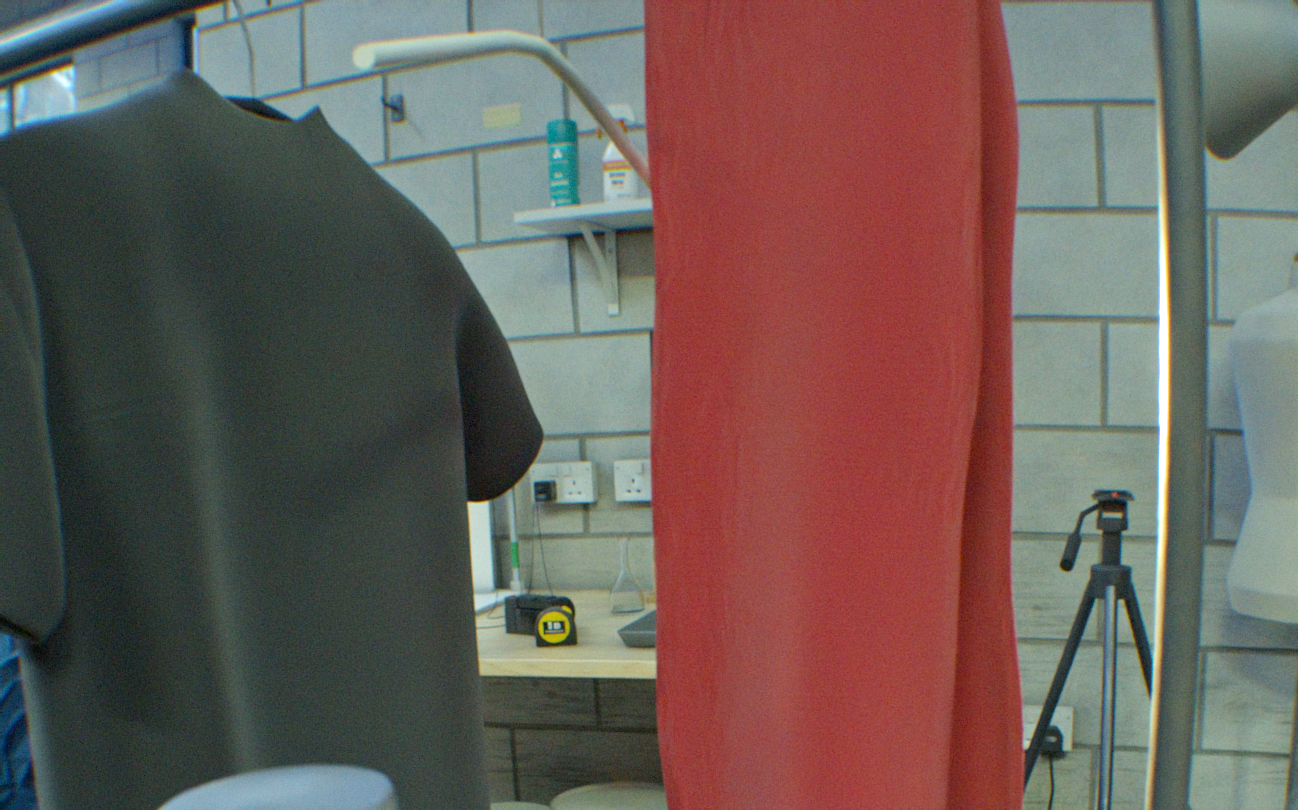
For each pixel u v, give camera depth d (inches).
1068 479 96.87
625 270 100.66
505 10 95.53
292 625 29.39
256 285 26.56
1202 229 22.54
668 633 27.19
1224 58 45.29
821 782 26.53
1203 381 23.52
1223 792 101.28
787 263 23.87
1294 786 90.65
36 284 21.10
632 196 93.29
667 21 22.77
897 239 22.96
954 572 25.43
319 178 28.73
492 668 82.40
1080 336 93.01
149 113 22.71
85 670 23.39
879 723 26.24
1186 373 23.43
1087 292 91.74
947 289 23.31
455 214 102.72
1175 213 22.49
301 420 29.03
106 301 21.92
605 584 110.11
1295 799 91.00
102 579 23.39
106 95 241.01
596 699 113.97
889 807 26.75
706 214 24.05
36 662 22.01
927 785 26.87
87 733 23.53
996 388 26.23
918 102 22.04
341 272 30.02
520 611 89.37
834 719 26.15
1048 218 90.62
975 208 22.81
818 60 22.27
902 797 26.77
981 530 27.53
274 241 26.90
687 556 26.69
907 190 22.62
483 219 102.22
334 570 31.08
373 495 32.67
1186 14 21.06
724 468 26.00
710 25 22.66
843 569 25.32
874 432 24.37
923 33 21.59
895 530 25.03
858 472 24.68
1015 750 28.47
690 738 28.01
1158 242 88.96
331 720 31.36
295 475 29.04
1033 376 95.02
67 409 22.08
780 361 24.63
